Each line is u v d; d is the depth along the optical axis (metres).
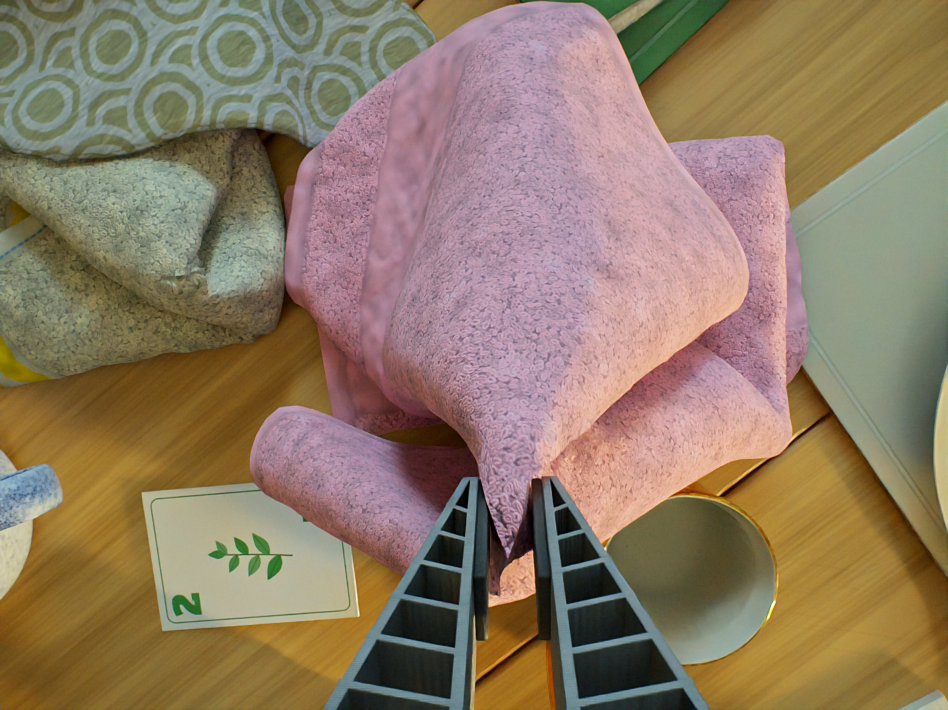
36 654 0.354
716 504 0.277
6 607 0.352
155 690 0.353
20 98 0.291
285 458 0.249
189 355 0.334
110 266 0.286
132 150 0.288
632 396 0.213
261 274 0.297
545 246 0.186
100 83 0.286
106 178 0.285
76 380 0.338
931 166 0.304
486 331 0.169
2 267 0.305
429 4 0.312
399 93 0.292
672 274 0.215
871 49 0.306
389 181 0.295
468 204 0.210
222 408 0.336
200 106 0.283
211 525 0.341
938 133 0.302
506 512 0.142
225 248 0.301
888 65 0.306
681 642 0.284
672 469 0.214
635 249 0.206
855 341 0.313
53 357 0.316
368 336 0.300
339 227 0.301
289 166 0.322
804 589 0.333
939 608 0.331
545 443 0.149
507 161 0.212
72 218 0.284
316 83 0.311
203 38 0.285
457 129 0.255
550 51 0.260
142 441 0.339
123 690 0.354
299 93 0.305
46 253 0.310
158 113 0.287
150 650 0.351
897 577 0.330
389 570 0.341
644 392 0.218
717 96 0.311
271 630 0.347
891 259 0.309
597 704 0.094
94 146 0.286
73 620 0.351
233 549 0.342
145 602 0.348
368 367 0.304
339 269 0.301
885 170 0.305
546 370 0.161
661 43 0.304
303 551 0.340
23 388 0.339
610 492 0.191
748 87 0.310
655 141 0.279
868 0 0.304
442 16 0.312
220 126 0.282
